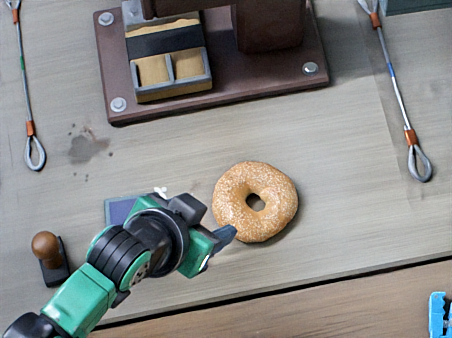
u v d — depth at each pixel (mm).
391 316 1119
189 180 1150
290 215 1128
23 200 1128
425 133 1190
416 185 1168
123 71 1169
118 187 1141
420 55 1222
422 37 1230
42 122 1159
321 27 1224
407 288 1130
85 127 1161
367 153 1176
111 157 1152
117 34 1184
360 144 1179
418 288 1131
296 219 1145
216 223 1137
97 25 1186
